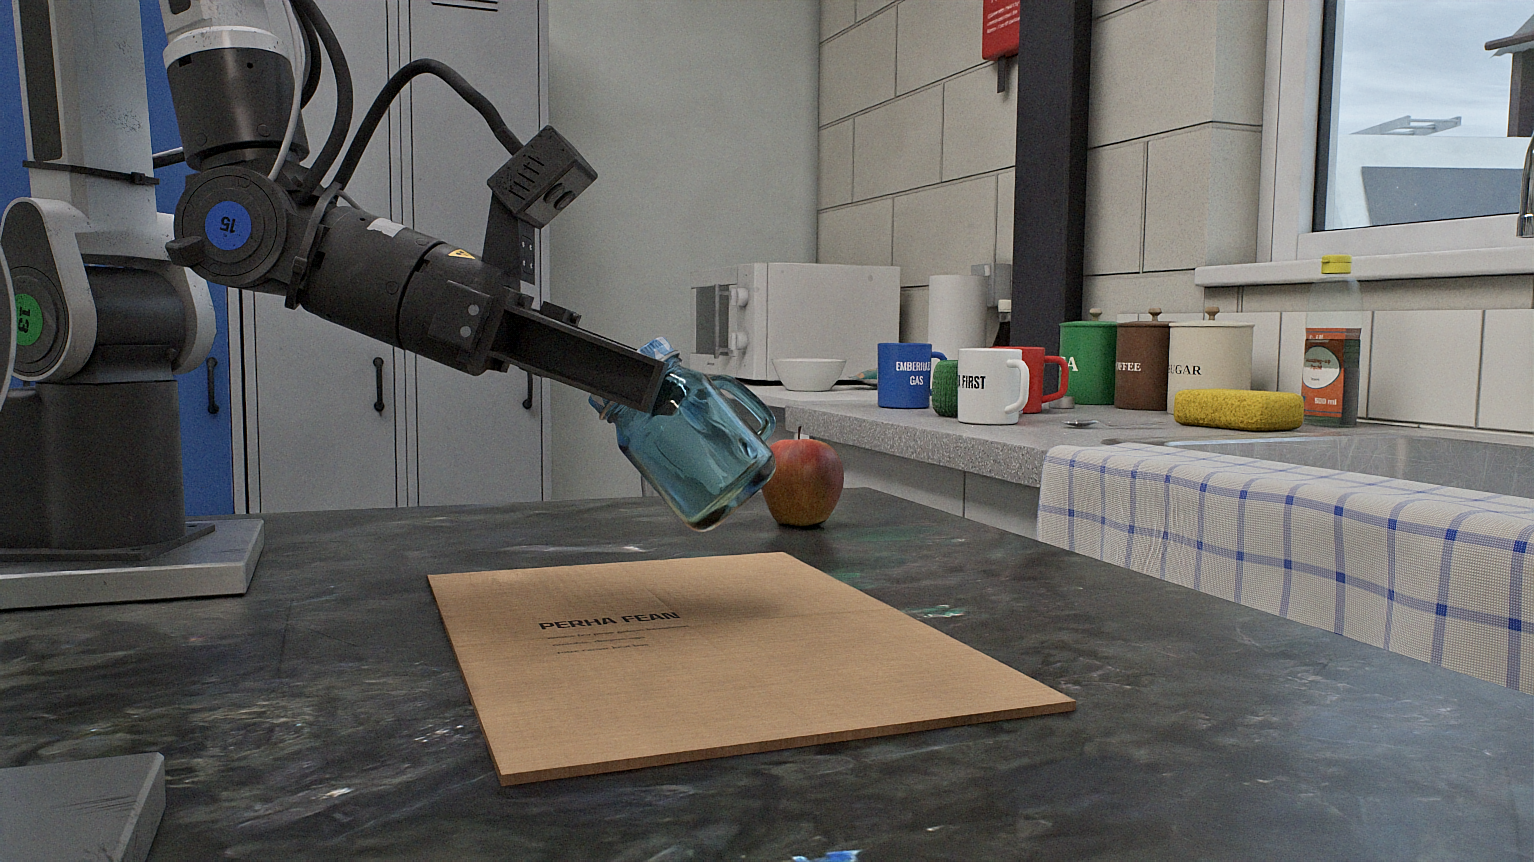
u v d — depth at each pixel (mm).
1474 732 404
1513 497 782
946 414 1519
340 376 2286
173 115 2137
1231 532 884
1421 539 731
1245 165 1782
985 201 2347
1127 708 426
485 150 2352
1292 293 1614
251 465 2240
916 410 1645
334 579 627
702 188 3011
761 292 2461
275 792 341
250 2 574
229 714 409
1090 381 1803
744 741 377
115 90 601
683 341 3029
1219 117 1755
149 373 612
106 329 583
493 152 2358
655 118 2948
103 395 588
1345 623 795
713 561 667
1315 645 514
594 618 534
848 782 353
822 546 736
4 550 587
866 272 2548
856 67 2889
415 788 345
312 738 386
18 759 365
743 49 3020
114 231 597
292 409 2258
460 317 489
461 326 489
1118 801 341
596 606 557
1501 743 393
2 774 307
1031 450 1143
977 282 2137
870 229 2837
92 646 493
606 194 2918
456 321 489
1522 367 1302
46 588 554
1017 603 588
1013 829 321
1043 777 359
